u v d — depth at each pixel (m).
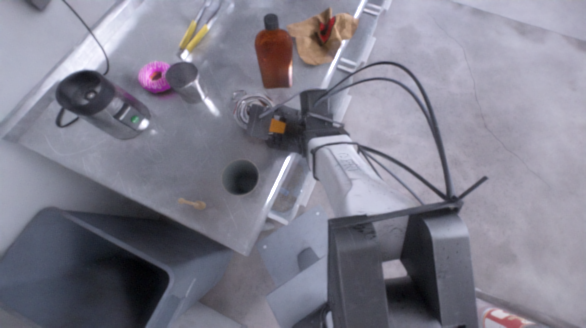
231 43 0.687
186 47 0.652
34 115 0.593
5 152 0.594
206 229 0.516
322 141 0.299
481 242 1.348
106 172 0.556
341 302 0.135
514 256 1.324
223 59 0.668
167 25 0.708
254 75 0.651
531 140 1.562
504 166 1.500
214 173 0.557
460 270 0.135
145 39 0.690
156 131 0.592
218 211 0.528
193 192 0.542
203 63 0.663
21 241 0.632
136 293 0.857
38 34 0.563
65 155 0.570
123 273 0.948
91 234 0.839
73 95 0.481
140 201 0.539
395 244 0.171
